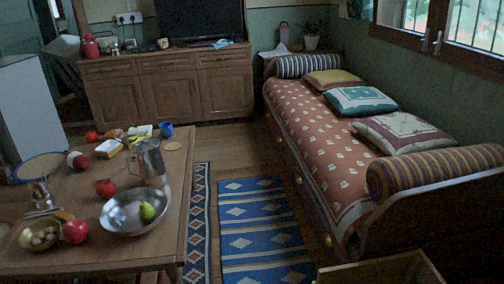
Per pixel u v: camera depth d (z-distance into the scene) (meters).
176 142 1.566
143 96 2.499
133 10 2.531
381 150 1.319
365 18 1.960
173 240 0.960
